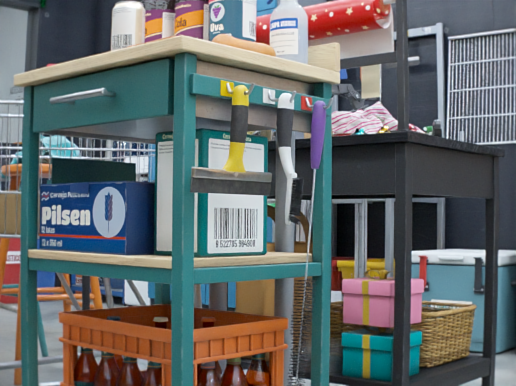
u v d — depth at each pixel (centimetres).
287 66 152.4
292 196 143.5
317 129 153.2
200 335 144.8
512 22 379.5
